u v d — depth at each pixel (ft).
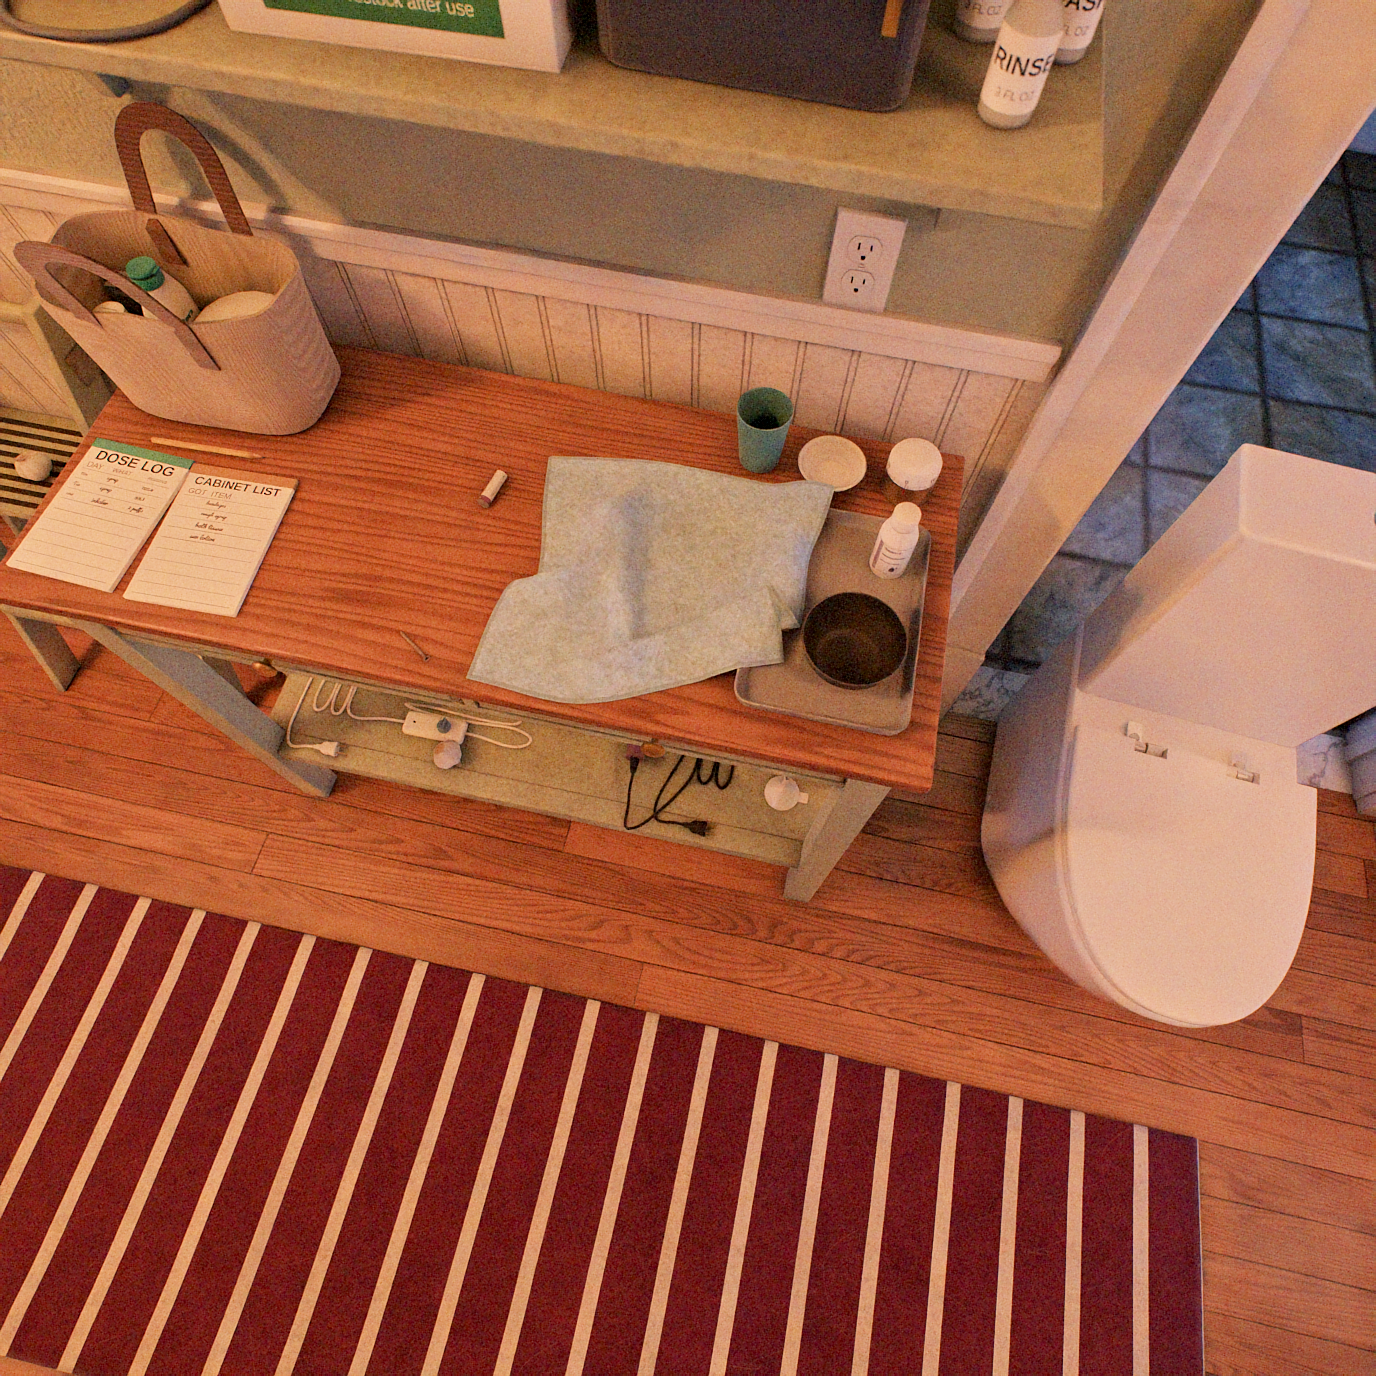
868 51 1.744
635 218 2.872
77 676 5.807
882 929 5.214
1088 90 1.911
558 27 1.837
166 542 3.152
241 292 3.239
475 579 3.135
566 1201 4.567
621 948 5.135
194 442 3.373
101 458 3.307
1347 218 8.066
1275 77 2.086
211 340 2.929
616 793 4.717
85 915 5.119
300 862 5.311
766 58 1.804
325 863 5.311
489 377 3.545
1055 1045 4.959
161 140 2.988
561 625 3.045
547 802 4.687
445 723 4.749
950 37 1.985
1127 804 4.037
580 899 5.251
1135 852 3.953
